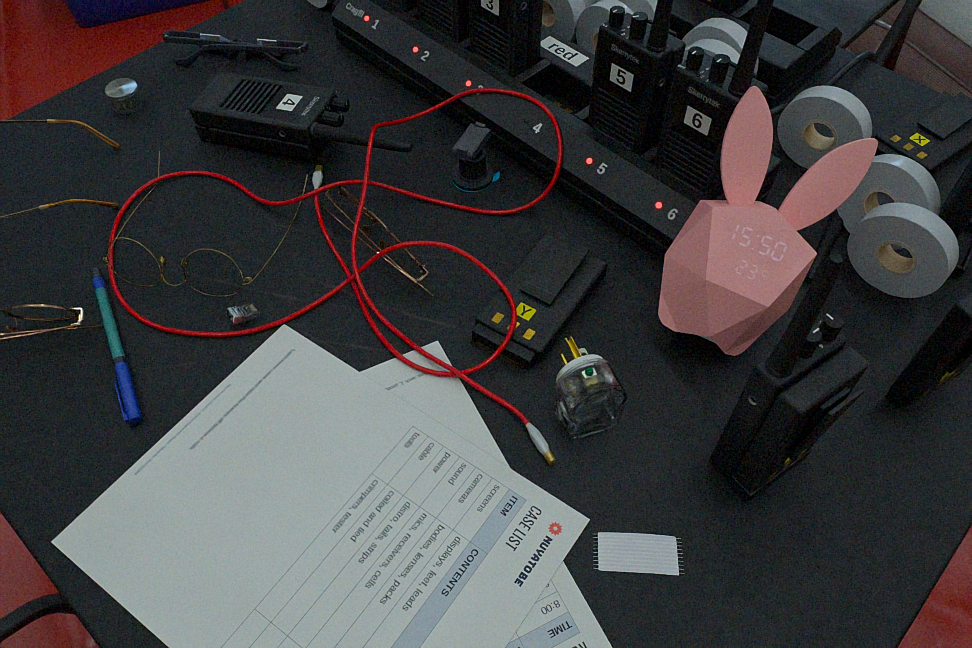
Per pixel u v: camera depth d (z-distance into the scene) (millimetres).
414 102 787
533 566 508
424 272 656
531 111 705
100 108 782
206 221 691
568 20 795
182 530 523
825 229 676
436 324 624
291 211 698
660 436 565
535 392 587
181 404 581
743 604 495
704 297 556
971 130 735
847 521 527
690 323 574
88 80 808
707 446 560
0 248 672
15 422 572
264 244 675
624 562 509
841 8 1348
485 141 693
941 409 578
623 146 671
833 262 375
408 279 651
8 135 758
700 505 534
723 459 531
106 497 537
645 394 586
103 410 578
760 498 537
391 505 533
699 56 572
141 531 522
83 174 726
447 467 550
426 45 764
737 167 565
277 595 497
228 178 717
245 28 862
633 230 664
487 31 724
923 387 546
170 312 631
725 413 576
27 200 706
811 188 562
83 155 741
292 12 880
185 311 632
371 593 498
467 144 680
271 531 522
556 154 689
